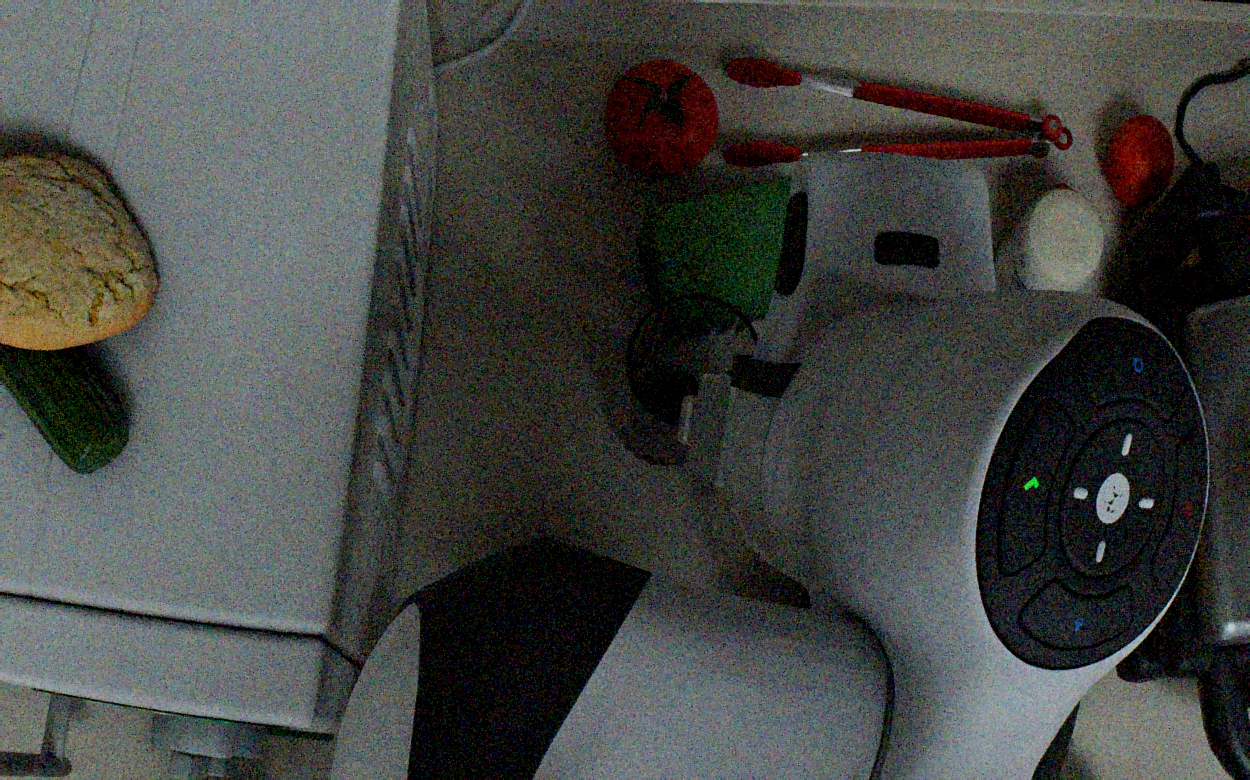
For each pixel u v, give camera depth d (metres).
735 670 0.222
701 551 0.596
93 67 0.510
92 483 0.421
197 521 0.407
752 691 0.217
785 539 0.290
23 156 0.462
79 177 0.464
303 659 0.378
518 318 0.687
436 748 0.213
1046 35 0.675
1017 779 0.179
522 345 0.678
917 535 0.199
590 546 0.612
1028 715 0.172
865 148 0.669
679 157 0.679
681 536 0.603
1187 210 0.513
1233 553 0.402
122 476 0.420
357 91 0.482
